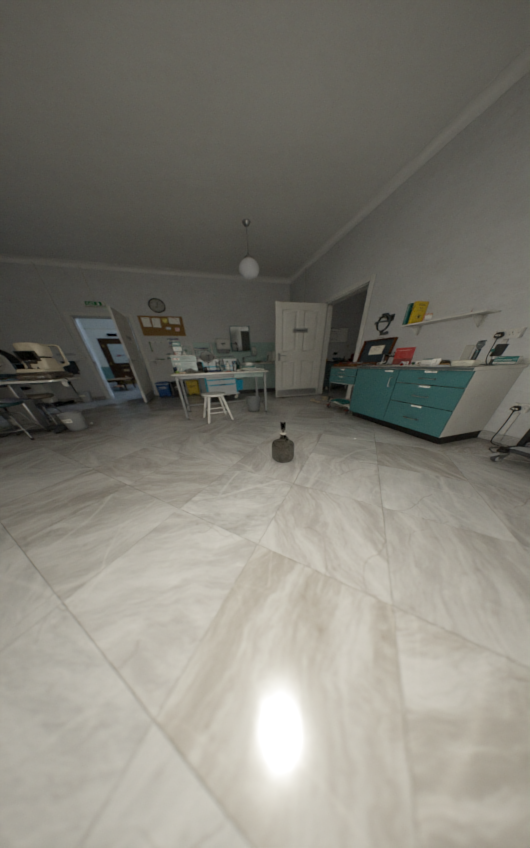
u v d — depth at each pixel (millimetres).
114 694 415
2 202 1955
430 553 690
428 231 1706
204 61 1086
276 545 739
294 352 3399
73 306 3362
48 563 699
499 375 1299
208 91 1206
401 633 493
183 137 1446
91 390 4071
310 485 1088
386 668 438
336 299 2927
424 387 1498
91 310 3451
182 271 3496
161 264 3256
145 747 356
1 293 3063
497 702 391
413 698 398
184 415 2672
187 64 1095
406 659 450
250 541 759
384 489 1035
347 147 1551
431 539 743
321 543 741
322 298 3213
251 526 829
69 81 1145
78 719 387
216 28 980
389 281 2114
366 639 484
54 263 3049
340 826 291
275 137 1465
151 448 1642
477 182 1385
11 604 580
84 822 299
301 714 384
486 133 1305
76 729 376
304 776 327
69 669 451
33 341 3445
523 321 1314
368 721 375
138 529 832
